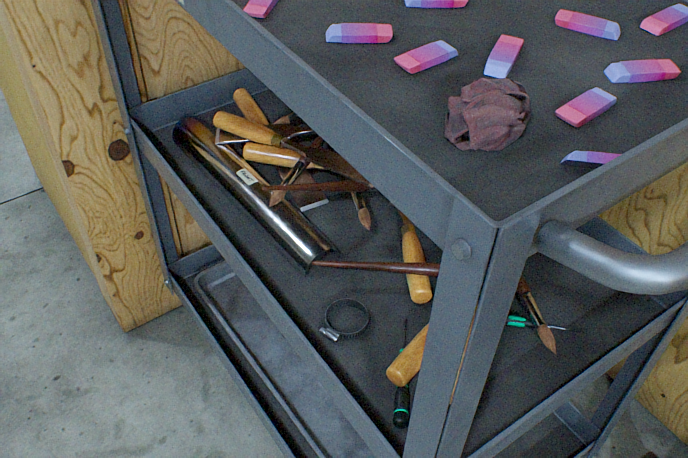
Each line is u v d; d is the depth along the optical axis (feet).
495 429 2.397
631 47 1.988
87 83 3.289
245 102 3.593
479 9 2.130
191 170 3.335
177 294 4.287
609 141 1.671
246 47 1.823
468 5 2.146
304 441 3.639
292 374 3.917
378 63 1.897
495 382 2.531
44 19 2.981
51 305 4.773
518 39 1.955
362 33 1.954
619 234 2.861
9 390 4.296
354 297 2.799
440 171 1.577
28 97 3.523
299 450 3.602
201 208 2.912
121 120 3.532
